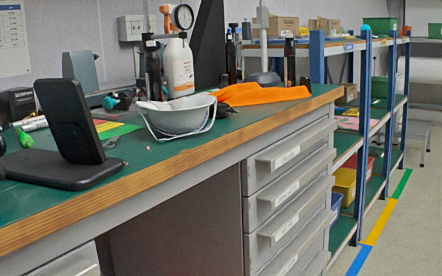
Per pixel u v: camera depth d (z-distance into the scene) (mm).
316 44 1112
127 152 521
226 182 740
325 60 2293
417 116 3963
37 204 363
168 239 884
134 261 991
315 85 1052
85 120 410
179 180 545
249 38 1007
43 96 416
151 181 471
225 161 636
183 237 852
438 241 1744
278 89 851
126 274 1031
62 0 913
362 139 1635
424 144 2679
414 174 2604
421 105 3853
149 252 941
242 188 723
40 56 887
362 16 3036
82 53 830
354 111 2058
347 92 2349
